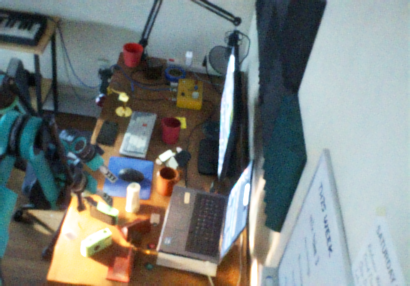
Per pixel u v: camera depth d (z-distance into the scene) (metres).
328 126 1.275
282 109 1.656
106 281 1.876
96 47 3.366
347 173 1.091
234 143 2.190
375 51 1.032
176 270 1.955
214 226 1.954
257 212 2.062
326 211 1.154
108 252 1.968
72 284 1.859
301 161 1.432
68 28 3.290
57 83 3.557
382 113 0.951
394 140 0.883
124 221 2.088
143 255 1.982
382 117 0.949
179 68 2.900
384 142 0.923
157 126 2.548
